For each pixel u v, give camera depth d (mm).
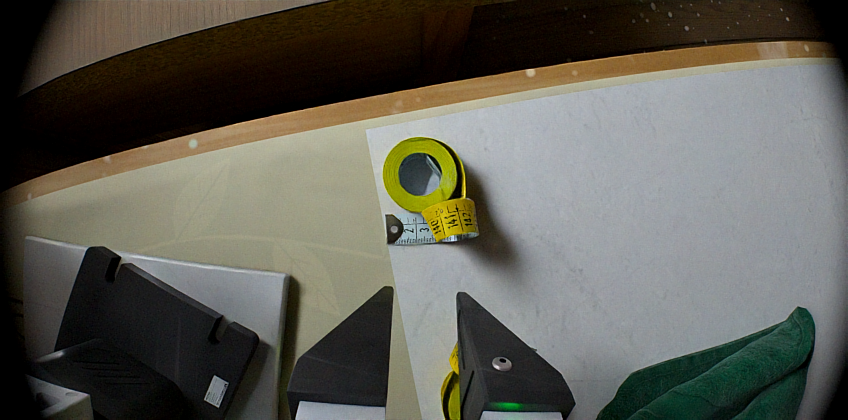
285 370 239
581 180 248
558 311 245
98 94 301
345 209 243
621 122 250
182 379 218
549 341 244
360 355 110
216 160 240
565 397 103
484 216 244
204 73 321
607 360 246
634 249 248
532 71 251
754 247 252
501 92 249
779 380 221
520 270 245
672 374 242
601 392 245
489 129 246
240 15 243
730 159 253
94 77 255
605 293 247
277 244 241
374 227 244
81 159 460
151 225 237
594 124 249
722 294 250
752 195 253
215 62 308
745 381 217
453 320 242
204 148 240
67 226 235
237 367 220
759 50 259
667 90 252
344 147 244
